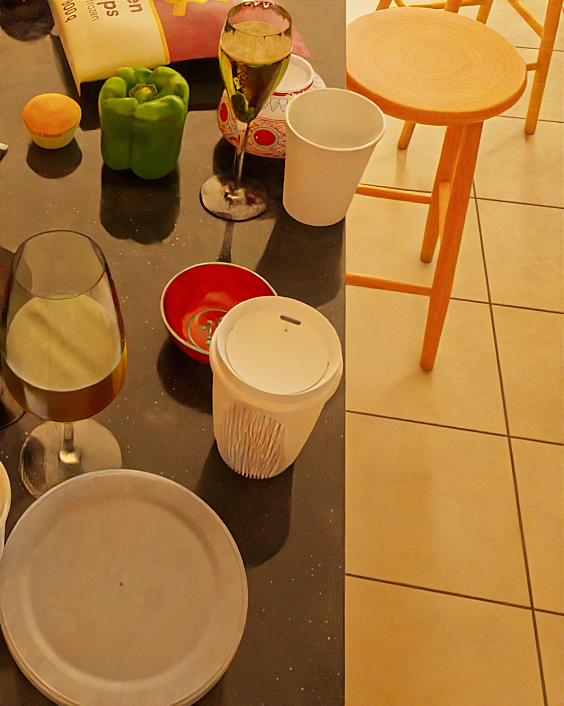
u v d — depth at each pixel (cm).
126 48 99.0
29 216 89.2
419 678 143.0
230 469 69.6
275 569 64.1
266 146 89.6
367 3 276.9
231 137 91.6
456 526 160.2
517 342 187.5
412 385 180.9
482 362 184.3
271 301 63.9
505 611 149.8
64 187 92.0
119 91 87.1
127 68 89.6
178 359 76.8
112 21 100.7
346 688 142.3
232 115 90.5
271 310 64.1
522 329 189.8
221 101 92.9
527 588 152.3
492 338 188.4
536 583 152.9
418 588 153.0
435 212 189.0
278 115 87.7
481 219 212.2
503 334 189.0
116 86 87.2
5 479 57.5
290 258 84.4
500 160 226.1
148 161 89.0
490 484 165.6
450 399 178.4
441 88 145.3
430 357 180.4
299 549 65.0
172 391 74.6
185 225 87.8
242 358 61.4
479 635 147.3
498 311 193.2
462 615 149.5
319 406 61.1
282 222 87.7
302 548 65.1
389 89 145.2
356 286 199.2
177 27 101.1
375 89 145.1
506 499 163.5
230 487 68.5
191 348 72.4
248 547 65.2
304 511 67.0
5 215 89.4
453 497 164.0
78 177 93.0
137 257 85.1
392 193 189.4
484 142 231.0
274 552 64.9
